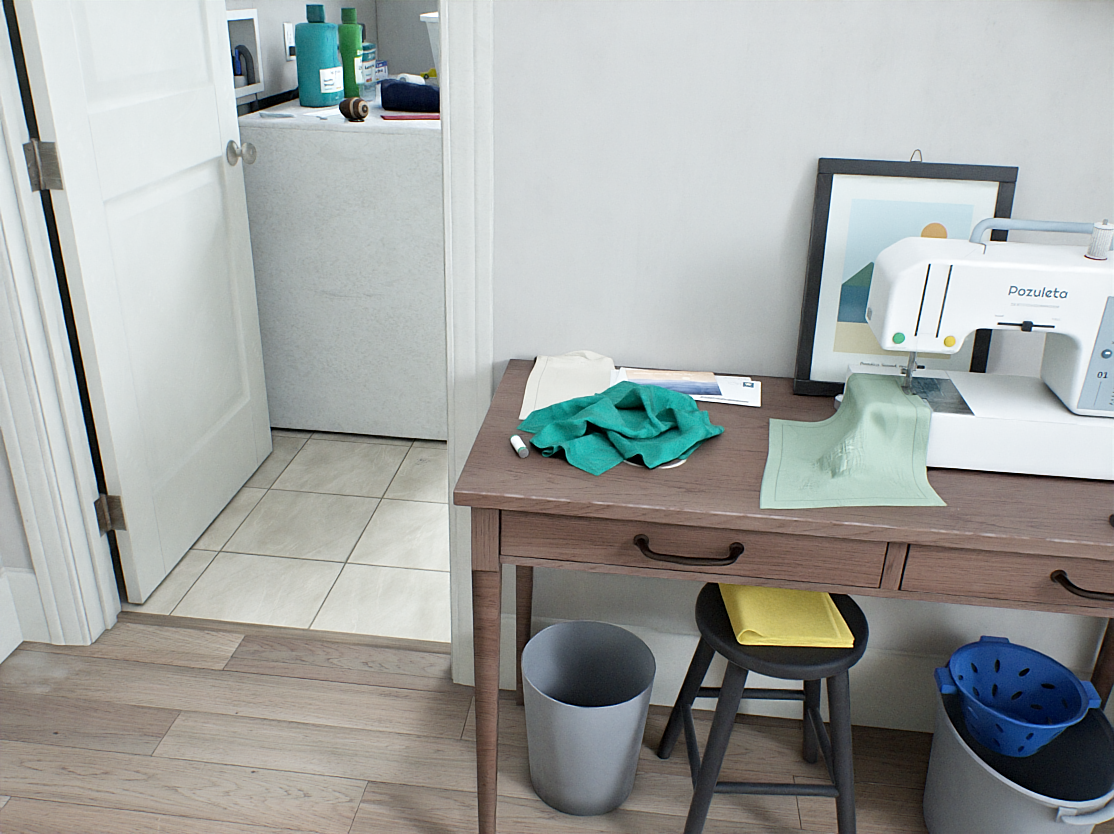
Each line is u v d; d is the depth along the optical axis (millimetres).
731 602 1537
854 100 1479
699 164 1546
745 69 1479
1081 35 1406
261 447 2867
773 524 1236
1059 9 1396
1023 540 1204
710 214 1577
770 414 1521
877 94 1472
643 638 1929
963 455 1348
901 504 1267
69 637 2109
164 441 2285
